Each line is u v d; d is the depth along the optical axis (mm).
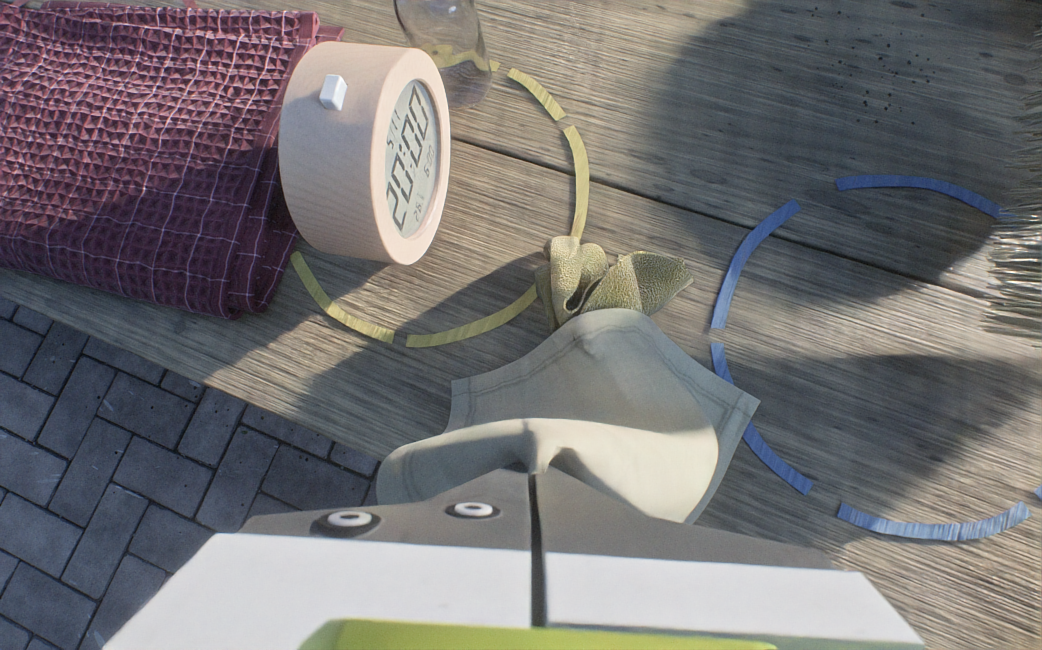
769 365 278
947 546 251
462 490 95
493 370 289
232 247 298
